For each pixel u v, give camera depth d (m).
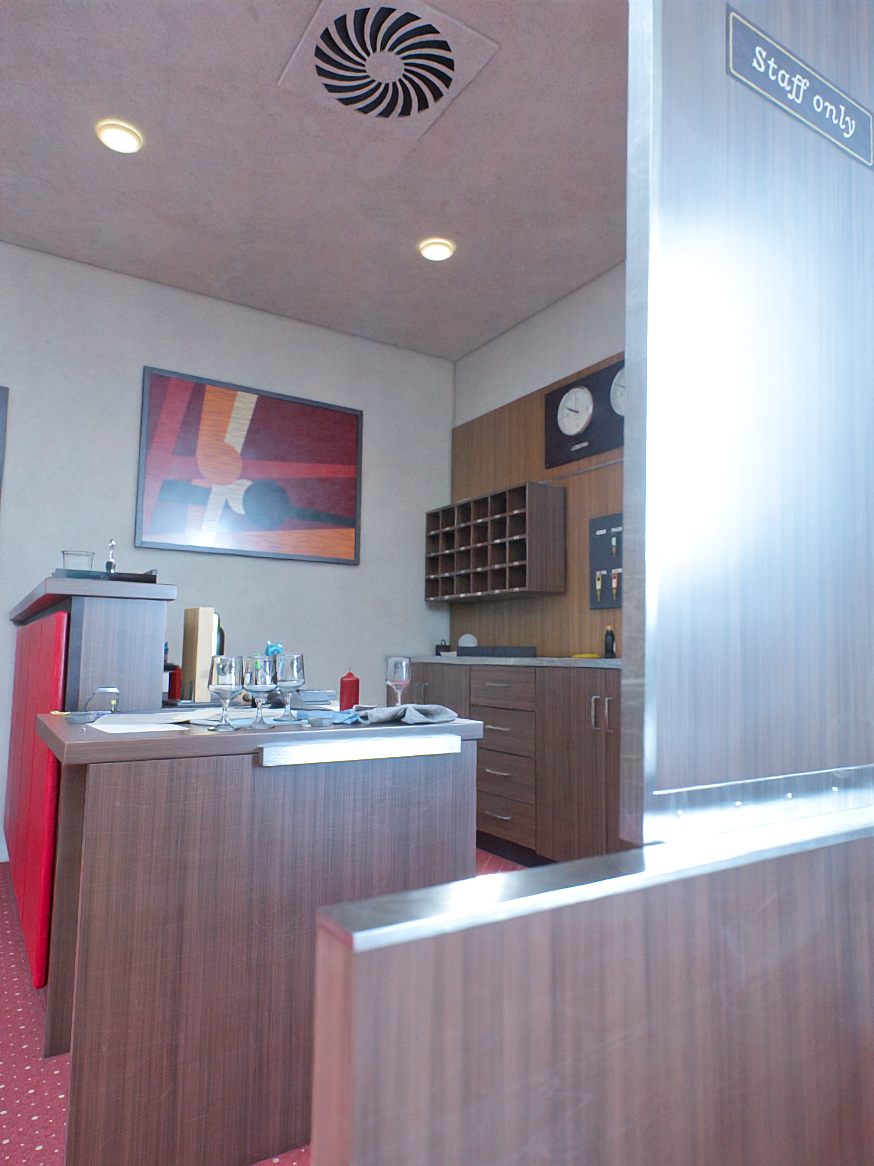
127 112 2.548
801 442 0.725
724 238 0.674
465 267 3.539
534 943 0.451
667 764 0.603
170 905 1.277
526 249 3.376
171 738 1.300
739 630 0.660
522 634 3.900
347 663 4.115
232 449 3.848
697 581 0.633
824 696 0.726
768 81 0.722
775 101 0.727
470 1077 0.420
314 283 3.709
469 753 1.632
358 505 4.197
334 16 2.140
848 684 0.750
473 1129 0.418
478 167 2.813
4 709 3.224
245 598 3.835
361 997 0.388
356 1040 0.385
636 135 0.640
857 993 0.628
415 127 2.587
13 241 3.360
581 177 2.865
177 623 3.643
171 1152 1.247
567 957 0.464
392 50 2.268
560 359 3.814
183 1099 1.263
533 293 3.785
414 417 4.483
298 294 3.825
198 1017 1.287
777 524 0.698
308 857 1.416
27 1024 1.799
